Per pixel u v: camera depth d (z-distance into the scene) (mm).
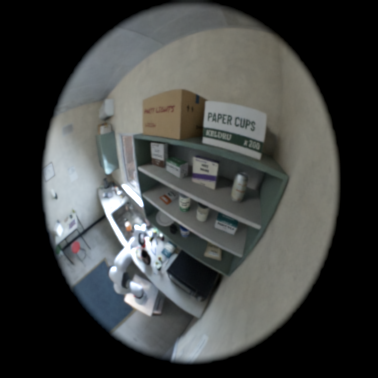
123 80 942
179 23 258
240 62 354
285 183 237
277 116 369
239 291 294
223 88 483
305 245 84
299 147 176
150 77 711
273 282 133
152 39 383
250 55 297
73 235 1277
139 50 480
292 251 120
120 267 489
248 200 482
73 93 436
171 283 880
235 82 430
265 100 378
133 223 1479
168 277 886
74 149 1200
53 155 613
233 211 415
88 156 1632
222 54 380
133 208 1749
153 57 604
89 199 1841
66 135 876
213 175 519
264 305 108
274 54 201
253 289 204
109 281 1118
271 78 297
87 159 1622
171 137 454
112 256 1594
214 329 225
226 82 458
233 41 296
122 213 1760
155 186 916
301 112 143
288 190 226
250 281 257
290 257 118
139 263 996
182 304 697
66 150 978
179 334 703
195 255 678
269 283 146
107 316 509
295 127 197
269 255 221
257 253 324
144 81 764
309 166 122
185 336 480
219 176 677
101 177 2128
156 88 726
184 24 271
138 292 598
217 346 104
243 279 329
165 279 908
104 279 1092
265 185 444
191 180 604
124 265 525
